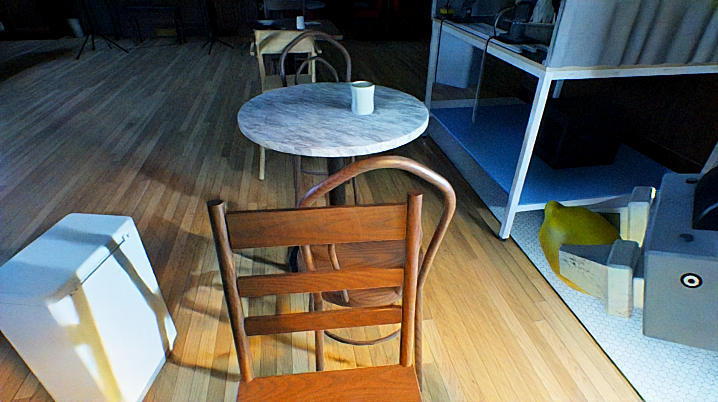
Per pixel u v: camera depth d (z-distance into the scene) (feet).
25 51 18.218
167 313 4.629
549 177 7.000
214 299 5.484
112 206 7.419
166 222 7.006
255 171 8.654
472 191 8.042
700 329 0.631
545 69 5.045
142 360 4.200
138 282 4.054
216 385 4.405
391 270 2.555
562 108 7.034
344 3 23.403
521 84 12.956
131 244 3.908
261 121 4.462
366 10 20.431
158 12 18.862
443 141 10.144
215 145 9.770
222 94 13.191
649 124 8.438
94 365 3.513
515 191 6.097
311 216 2.321
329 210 2.317
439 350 4.827
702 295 0.609
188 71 15.596
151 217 7.132
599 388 4.431
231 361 4.665
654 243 0.648
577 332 5.082
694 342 0.645
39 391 4.322
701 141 7.388
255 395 2.724
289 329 2.670
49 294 3.025
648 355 4.802
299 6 11.836
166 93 13.211
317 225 2.351
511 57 5.845
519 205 6.273
